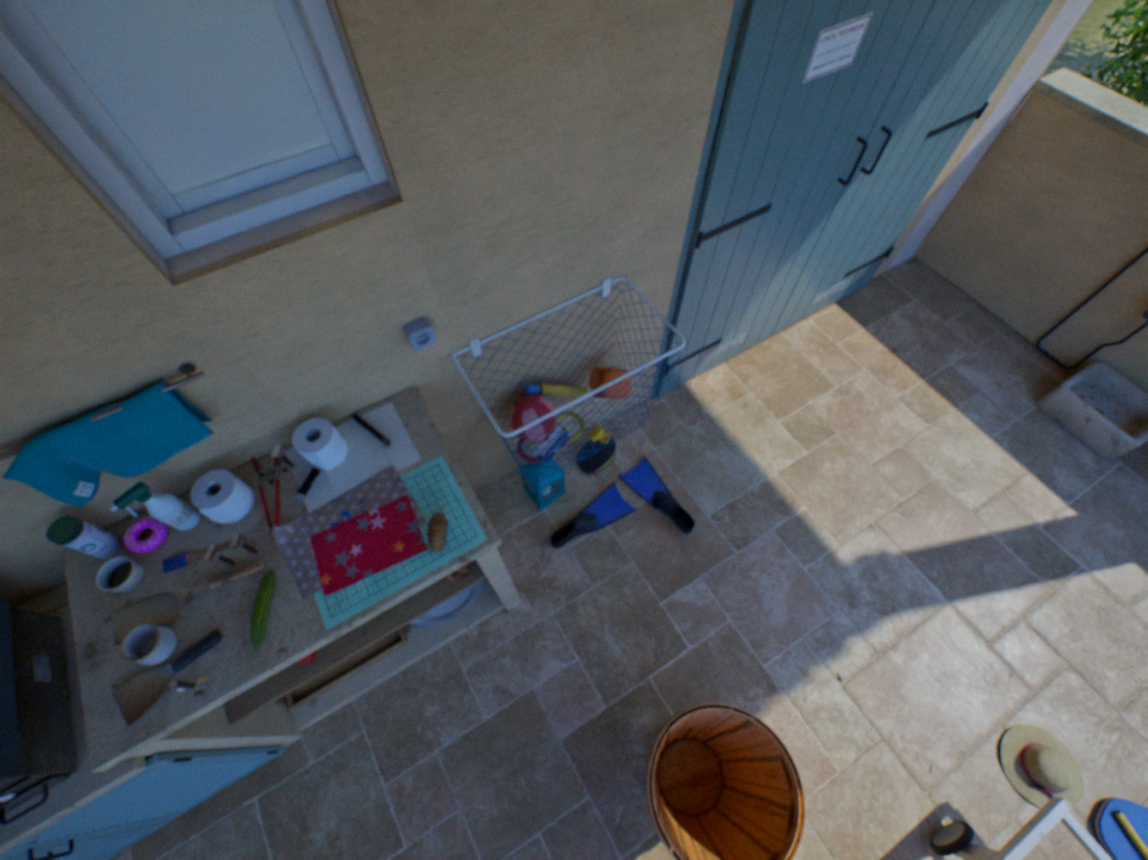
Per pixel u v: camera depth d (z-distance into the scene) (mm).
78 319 1001
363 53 920
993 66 1992
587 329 1935
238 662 1260
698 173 1610
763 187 1799
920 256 3165
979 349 2838
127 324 1056
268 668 1253
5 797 1158
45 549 1376
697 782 1875
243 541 1400
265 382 1344
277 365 1324
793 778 1462
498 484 2469
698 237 1808
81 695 1228
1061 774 1802
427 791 1879
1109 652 2086
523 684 2047
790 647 2107
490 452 2251
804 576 2245
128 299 1021
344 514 1440
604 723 1979
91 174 919
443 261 1353
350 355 1426
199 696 1224
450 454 1533
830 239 2368
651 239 1735
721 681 2047
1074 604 2178
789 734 1957
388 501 1458
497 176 1248
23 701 1216
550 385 1990
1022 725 1956
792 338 2887
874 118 1837
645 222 1655
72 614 1318
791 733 1958
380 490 1474
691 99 1381
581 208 1467
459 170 1184
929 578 2236
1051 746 1912
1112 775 1885
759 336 2791
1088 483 2446
